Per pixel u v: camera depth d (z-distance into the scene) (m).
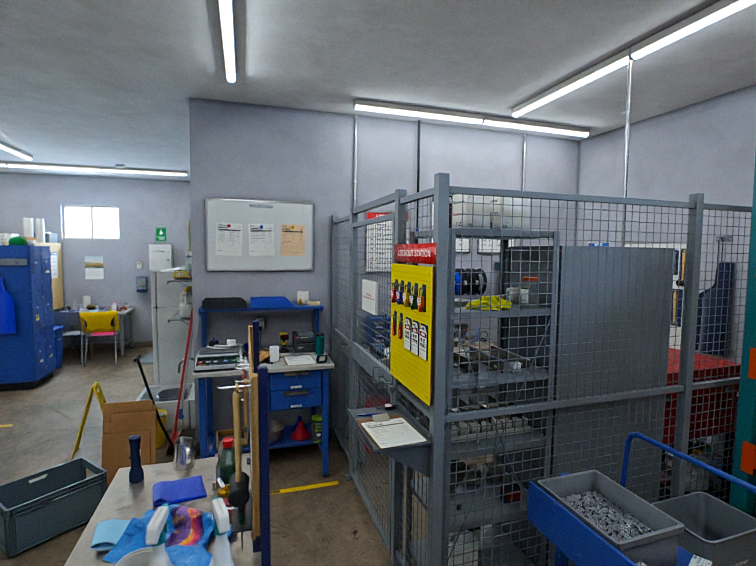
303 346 3.637
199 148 3.557
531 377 2.077
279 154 3.758
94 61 2.815
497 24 2.328
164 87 3.280
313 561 2.440
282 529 2.721
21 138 4.793
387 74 3.018
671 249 2.300
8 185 6.959
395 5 2.159
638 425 2.314
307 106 3.709
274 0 2.122
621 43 2.509
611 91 3.265
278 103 3.637
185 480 1.624
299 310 3.906
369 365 2.775
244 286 3.744
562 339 2.030
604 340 2.198
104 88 3.296
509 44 2.553
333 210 3.939
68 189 7.228
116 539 1.268
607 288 2.180
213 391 3.724
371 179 4.029
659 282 2.289
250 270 3.728
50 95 3.440
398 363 2.191
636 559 1.439
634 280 2.233
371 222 2.694
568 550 1.583
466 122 4.122
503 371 2.127
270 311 3.827
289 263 3.830
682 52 2.600
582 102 3.519
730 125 3.229
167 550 1.233
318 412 4.027
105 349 7.528
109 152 5.504
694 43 2.483
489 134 4.378
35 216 7.107
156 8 2.190
